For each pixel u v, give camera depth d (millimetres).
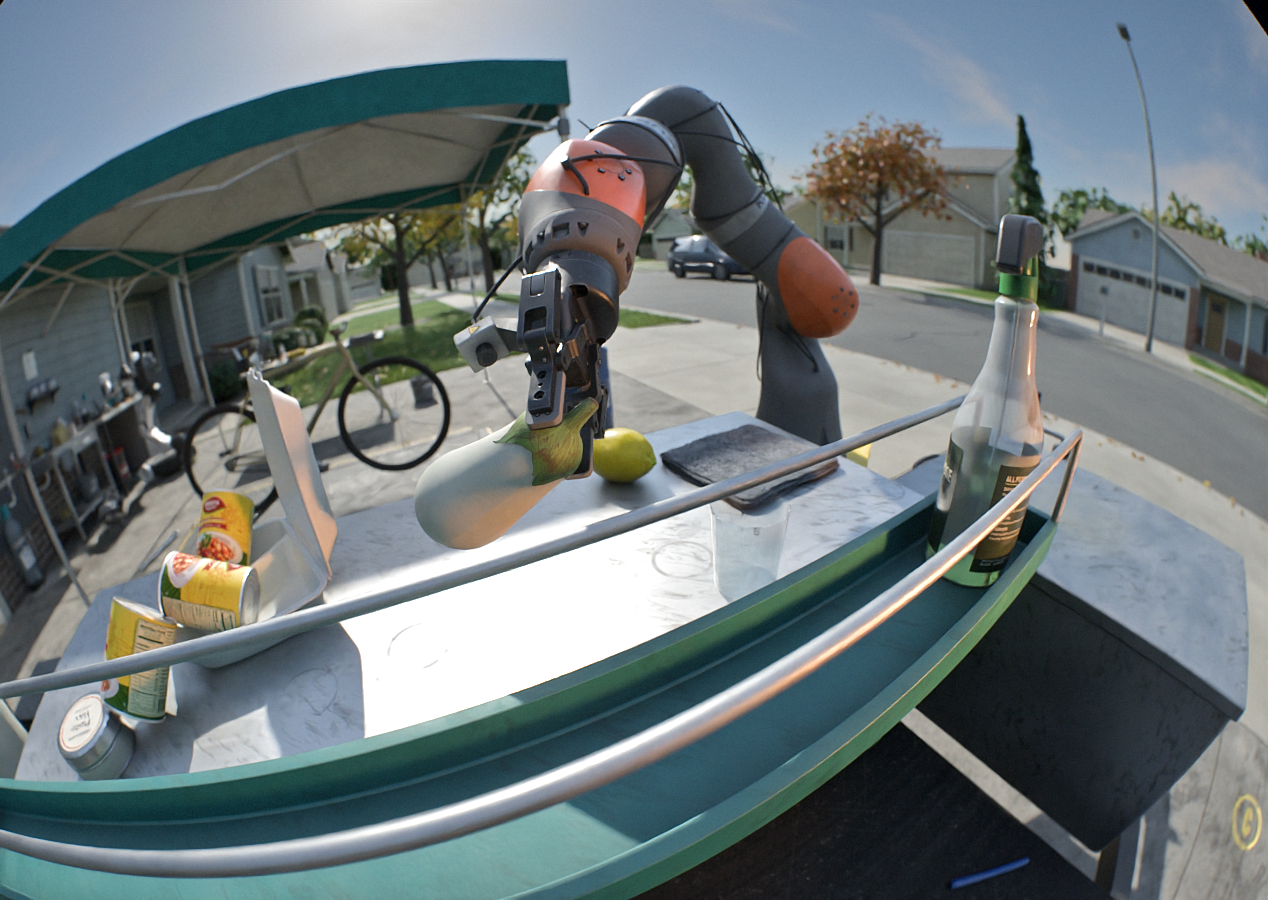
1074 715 384
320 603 412
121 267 1925
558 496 635
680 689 300
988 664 528
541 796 111
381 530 582
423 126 2436
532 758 256
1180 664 236
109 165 817
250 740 276
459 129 2501
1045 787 412
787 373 912
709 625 301
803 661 147
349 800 217
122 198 922
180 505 2799
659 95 608
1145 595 340
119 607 247
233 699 312
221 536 426
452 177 3891
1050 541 341
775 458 651
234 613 347
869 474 619
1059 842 590
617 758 121
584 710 277
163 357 6415
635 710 287
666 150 517
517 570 493
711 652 312
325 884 161
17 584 1419
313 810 205
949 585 350
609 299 351
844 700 271
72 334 2540
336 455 3407
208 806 173
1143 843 408
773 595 321
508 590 464
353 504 2615
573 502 617
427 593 202
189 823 165
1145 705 279
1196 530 395
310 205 3311
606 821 216
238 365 1993
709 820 180
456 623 421
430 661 377
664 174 529
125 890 89
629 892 170
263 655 369
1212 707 177
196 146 1035
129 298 5000
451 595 459
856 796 535
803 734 254
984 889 333
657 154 511
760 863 472
